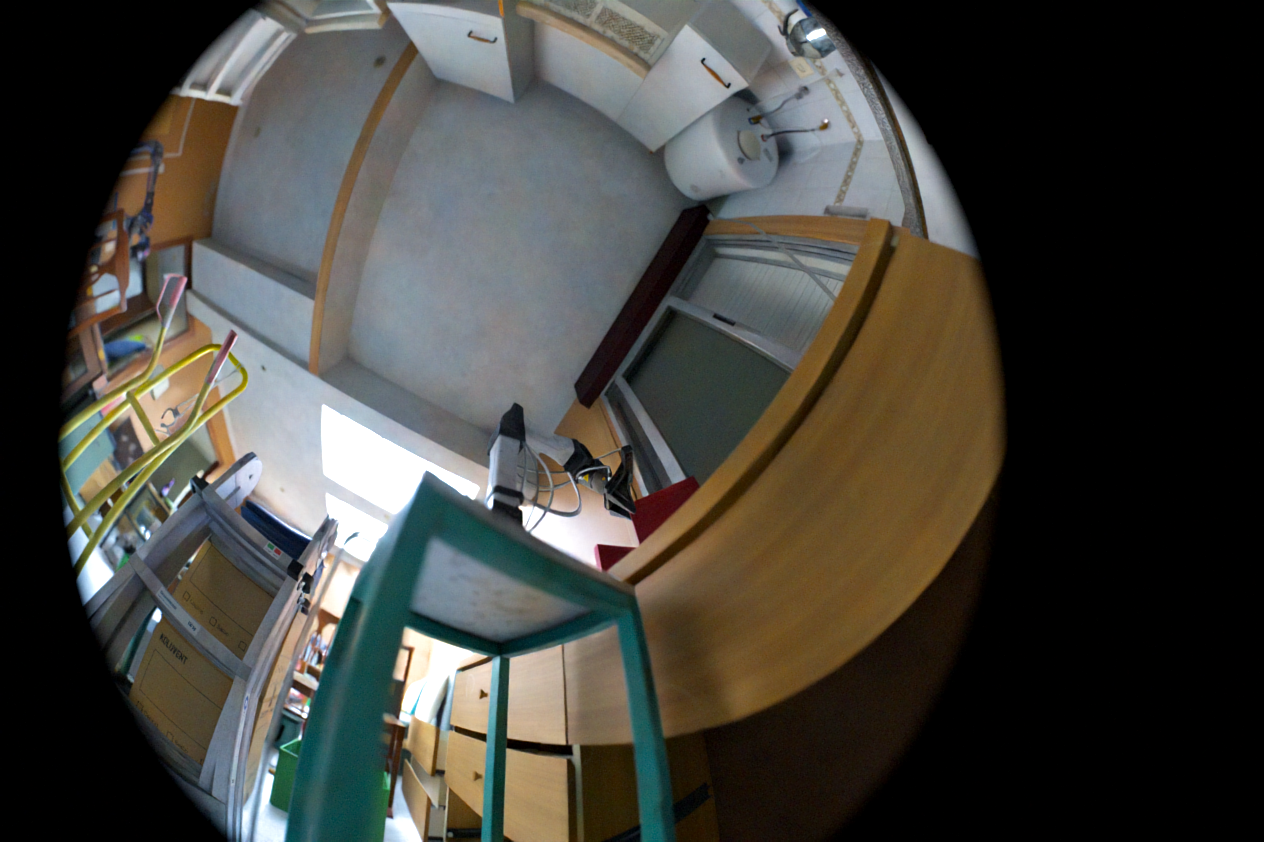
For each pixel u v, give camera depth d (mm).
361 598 291
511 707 425
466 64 595
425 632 345
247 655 216
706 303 1171
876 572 69
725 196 959
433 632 354
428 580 285
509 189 1291
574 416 1960
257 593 418
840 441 137
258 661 229
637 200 1291
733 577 206
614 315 1728
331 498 3021
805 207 450
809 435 174
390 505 2916
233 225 990
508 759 328
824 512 137
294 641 511
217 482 377
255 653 234
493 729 293
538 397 2081
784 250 453
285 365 1439
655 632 262
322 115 751
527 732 341
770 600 156
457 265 1551
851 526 106
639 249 1470
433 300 1671
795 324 624
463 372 1968
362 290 1584
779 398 220
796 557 150
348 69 570
